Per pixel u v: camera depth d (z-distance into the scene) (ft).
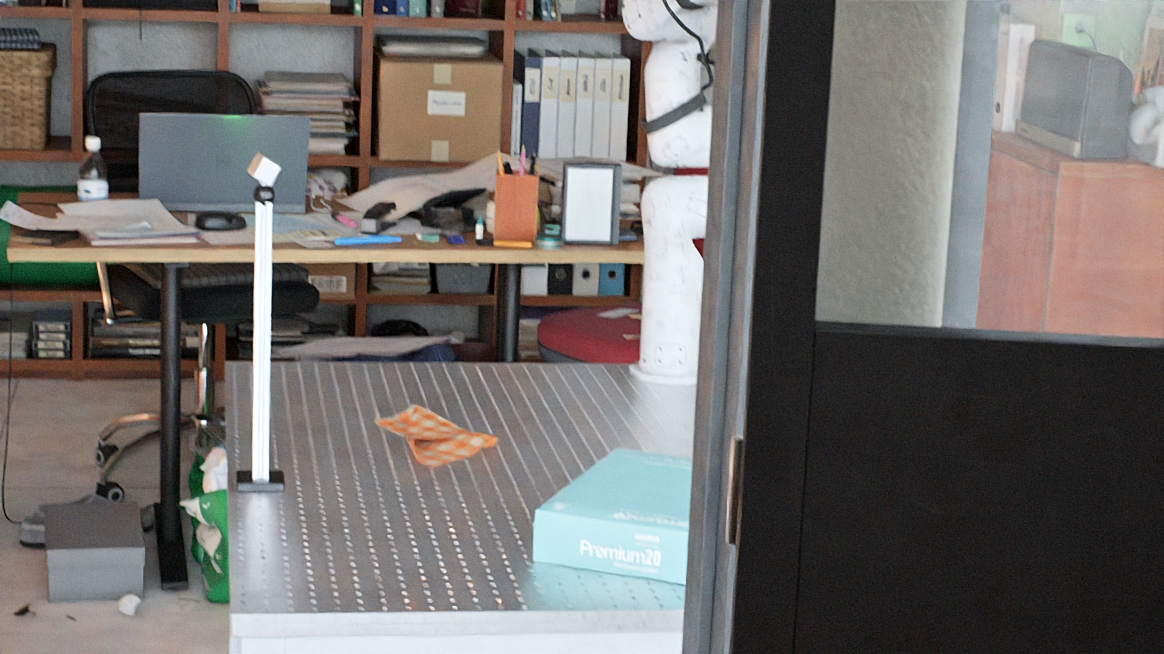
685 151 11.295
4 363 20.888
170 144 15.659
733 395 6.124
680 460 9.245
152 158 15.719
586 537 8.427
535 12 21.515
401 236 15.483
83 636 14.455
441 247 15.138
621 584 8.301
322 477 9.495
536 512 8.475
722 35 6.275
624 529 8.368
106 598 15.129
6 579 15.464
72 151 20.566
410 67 20.700
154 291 16.797
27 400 20.237
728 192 6.088
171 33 21.576
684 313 11.385
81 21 20.325
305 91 20.993
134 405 20.236
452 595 8.097
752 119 5.935
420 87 20.757
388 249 14.981
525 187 15.352
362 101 20.914
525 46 22.180
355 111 21.587
